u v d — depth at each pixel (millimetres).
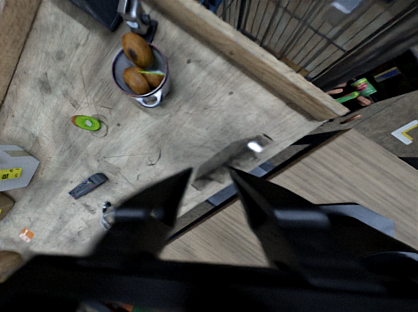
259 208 71
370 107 844
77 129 319
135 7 191
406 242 210
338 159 199
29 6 254
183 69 239
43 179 390
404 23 108
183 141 274
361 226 183
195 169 285
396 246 147
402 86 652
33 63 297
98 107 293
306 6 783
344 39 787
